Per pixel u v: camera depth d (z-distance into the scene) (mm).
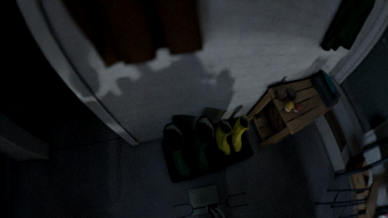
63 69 273
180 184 880
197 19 252
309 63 727
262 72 657
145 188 836
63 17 175
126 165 901
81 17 174
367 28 456
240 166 975
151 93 541
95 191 749
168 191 845
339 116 1044
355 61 824
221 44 429
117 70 384
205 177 920
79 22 180
